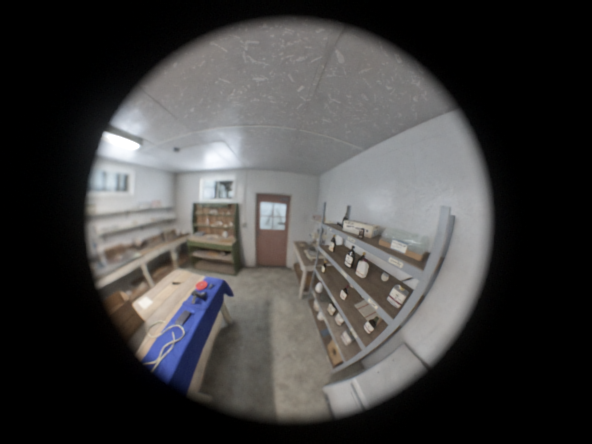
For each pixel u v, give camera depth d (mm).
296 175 2402
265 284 2044
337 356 505
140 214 985
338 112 538
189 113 418
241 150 1293
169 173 1647
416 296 204
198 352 265
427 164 340
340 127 710
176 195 1994
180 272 845
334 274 1242
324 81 303
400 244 409
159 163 1045
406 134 429
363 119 528
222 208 2268
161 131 440
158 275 1083
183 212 2112
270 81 327
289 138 1020
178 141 719
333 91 362
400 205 624
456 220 185
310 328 1090
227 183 3479
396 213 666
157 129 387
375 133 631
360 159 1080
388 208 752
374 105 359
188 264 2054
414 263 278
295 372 477
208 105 417
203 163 1583
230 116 604
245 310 1312
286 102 510
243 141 1057
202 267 2006
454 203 195
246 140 1041
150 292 399
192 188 2062
